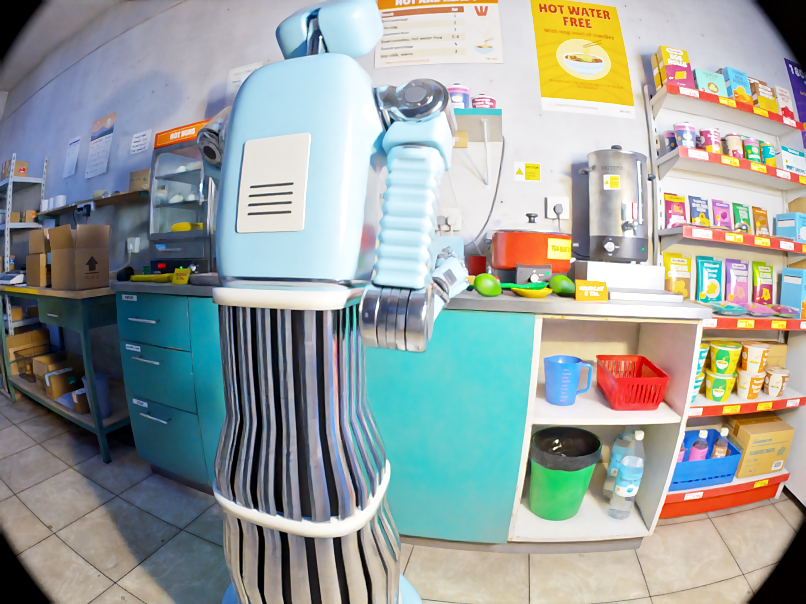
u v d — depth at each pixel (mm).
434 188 568
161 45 1941
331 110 545
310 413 559
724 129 1283
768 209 1261
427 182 557
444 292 897
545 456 1195
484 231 1638
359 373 656
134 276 1438
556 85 1497
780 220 1170
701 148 1223
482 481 1130
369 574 593
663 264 1434
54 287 1496
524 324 1063
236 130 576
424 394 1143
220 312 588
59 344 2423
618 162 1242
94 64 2121
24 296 1602
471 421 1120
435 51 1592
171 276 1455
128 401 1451
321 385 585
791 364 1209
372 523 631
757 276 1284
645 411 1080
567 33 1449
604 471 1501
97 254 1547
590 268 1296
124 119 2049
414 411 1155
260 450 565
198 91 1892
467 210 1645
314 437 561
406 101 574
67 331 2368
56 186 2295
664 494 1015
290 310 545
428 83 578
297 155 549
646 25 1344
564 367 1168
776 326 1052
